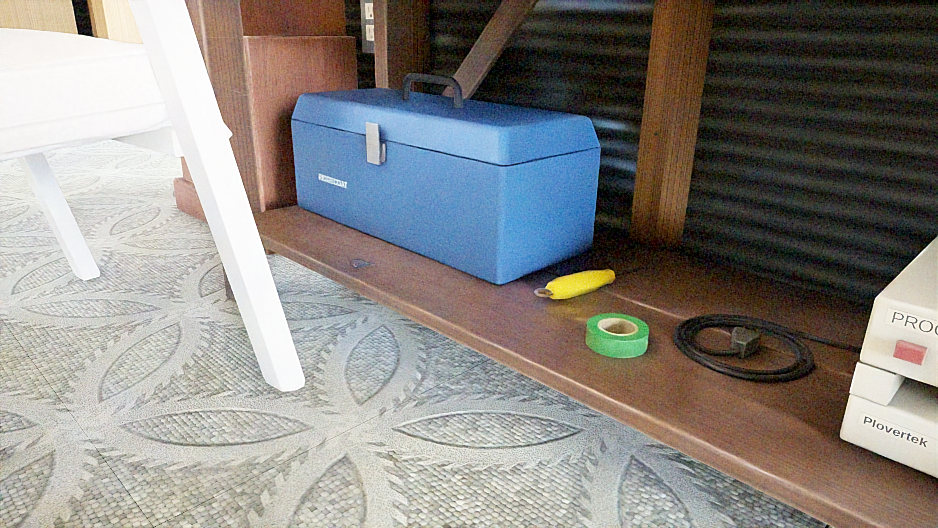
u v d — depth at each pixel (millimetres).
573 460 713
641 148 946
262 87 1227
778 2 855
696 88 935
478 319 701
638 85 1030
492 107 915
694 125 961
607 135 1091
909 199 802
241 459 702
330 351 934
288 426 761
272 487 662
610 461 712
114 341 948
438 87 1347
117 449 714
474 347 671
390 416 784
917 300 447
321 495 652
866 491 453
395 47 1179
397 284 789
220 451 715
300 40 1258
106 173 1935
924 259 528
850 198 853
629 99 1046
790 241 920
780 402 559
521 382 864
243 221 712
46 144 596
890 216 824
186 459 700
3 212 1541
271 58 1225
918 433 455
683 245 1038
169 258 1274
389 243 932
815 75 848
